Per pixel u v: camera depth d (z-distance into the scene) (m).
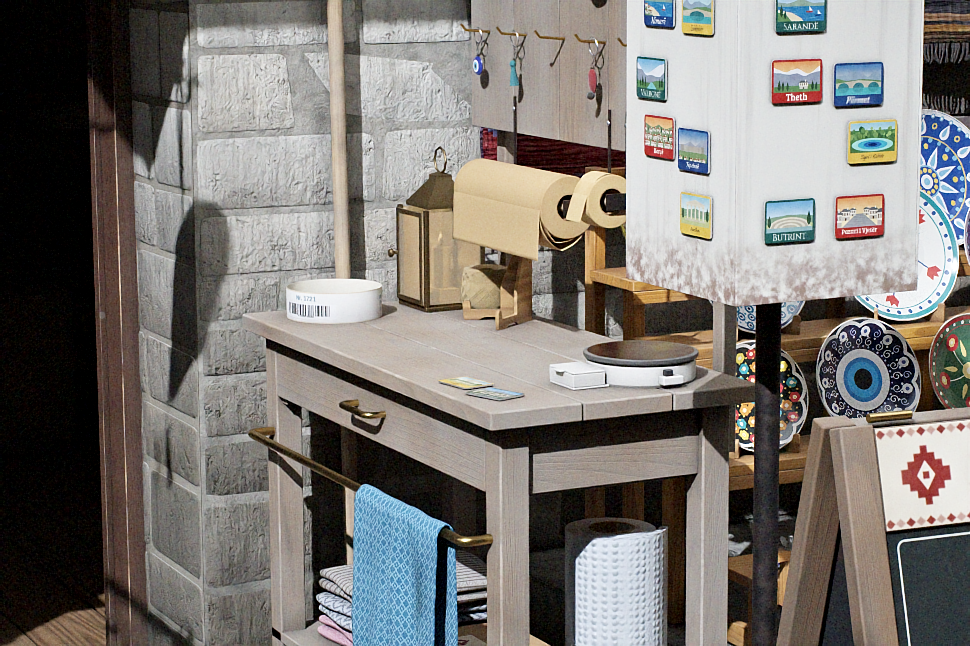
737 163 2.859
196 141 4.093
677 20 2.953
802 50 2.875
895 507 2.496
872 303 4.138
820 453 2.525
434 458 3.521
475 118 4.137
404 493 4.363
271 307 4.194
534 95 3.940
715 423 3.478
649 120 3.023
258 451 4.224
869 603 2.472
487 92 4.089
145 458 4.447
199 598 4.235
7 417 6.439
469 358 3.673
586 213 3.614
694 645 3.539
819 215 2.920
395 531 3.517
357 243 4.251
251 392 4.200
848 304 4.729
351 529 4.275
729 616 3.915
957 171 4.397
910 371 4.062
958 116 4.864
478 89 4.118
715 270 2.921
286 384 4.015
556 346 3.769
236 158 4.127
